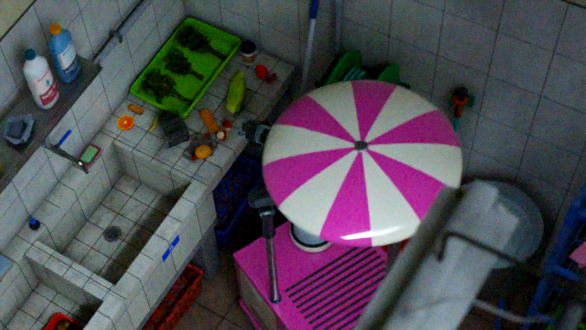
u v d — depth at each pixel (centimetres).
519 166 406.6
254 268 419.8
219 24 456.5
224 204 509.8
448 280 189.8
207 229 443.2
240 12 439.0
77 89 369.2
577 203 326.4
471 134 408.9
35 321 431.2
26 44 369.8
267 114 442.0
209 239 459.9
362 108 312.1
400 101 312.7
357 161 301.9
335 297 407.2
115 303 400.3
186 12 464.1
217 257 480.0
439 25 369.0
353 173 300.4
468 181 436.4
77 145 434.3
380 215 294.4
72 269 411.2
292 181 305.0
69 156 402.5
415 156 300.7
